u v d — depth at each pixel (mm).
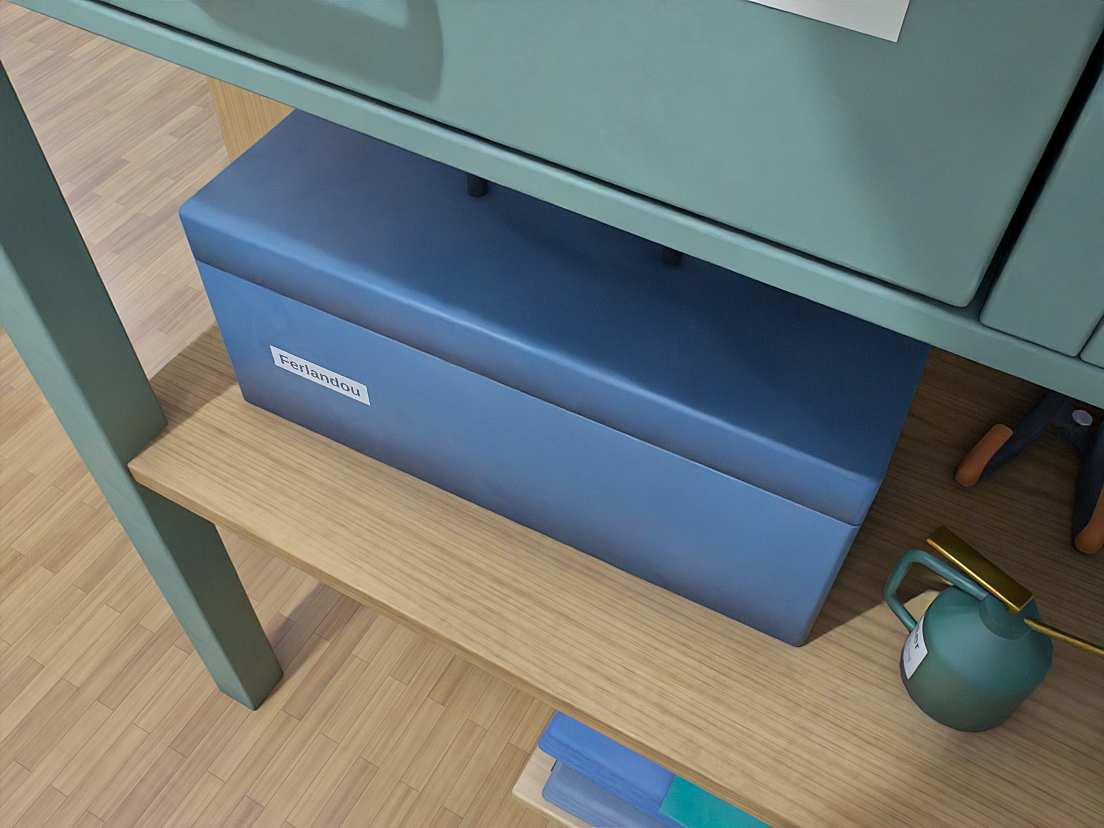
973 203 219
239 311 590
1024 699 518
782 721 539
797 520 481
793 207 244
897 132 217
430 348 523
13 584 1030
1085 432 661
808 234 247
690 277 519
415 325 515
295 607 1019
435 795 902
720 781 518
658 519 537
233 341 619
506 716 950
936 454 656
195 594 772
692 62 230
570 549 605
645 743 531
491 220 545
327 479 635
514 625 572
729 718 540
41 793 897
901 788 517
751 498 485
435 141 291
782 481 465
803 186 238
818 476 451
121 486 661
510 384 512
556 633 570
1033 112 199
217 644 835
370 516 618
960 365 707
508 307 503
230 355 634
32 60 1643
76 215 1399
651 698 546
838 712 543
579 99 254
